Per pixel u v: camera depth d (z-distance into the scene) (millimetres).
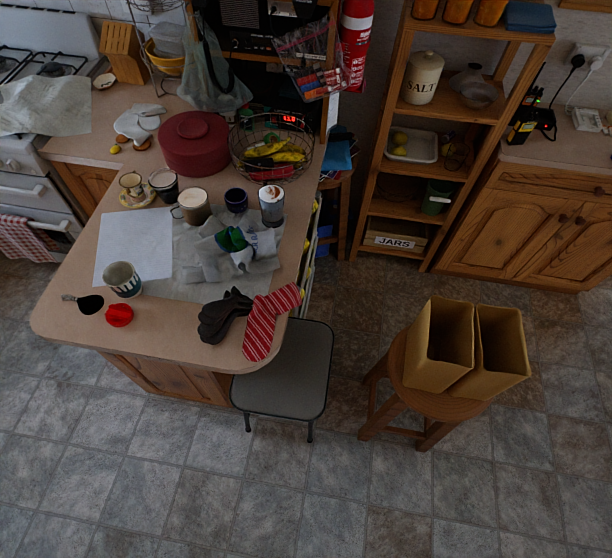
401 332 1259
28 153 1372
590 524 1564
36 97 1480
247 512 1564
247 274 1127
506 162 1450
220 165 1326
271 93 1434
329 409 1784
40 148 1389
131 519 1544
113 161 1366
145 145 1400
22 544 1494
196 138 1281
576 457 1696
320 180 1593
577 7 1277
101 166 1398
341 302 2082
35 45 1660
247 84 1515
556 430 1754
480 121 1358
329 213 2051
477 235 1822
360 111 1752
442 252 2002
